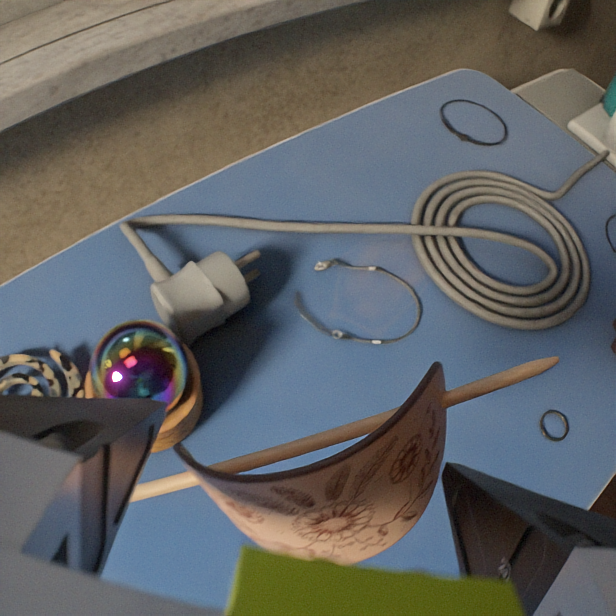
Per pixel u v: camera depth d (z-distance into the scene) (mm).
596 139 476
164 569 242
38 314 310
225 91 401
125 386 232
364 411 302
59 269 329
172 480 139
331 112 513
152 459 272
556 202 422
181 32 294
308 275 350
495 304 347
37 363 278
